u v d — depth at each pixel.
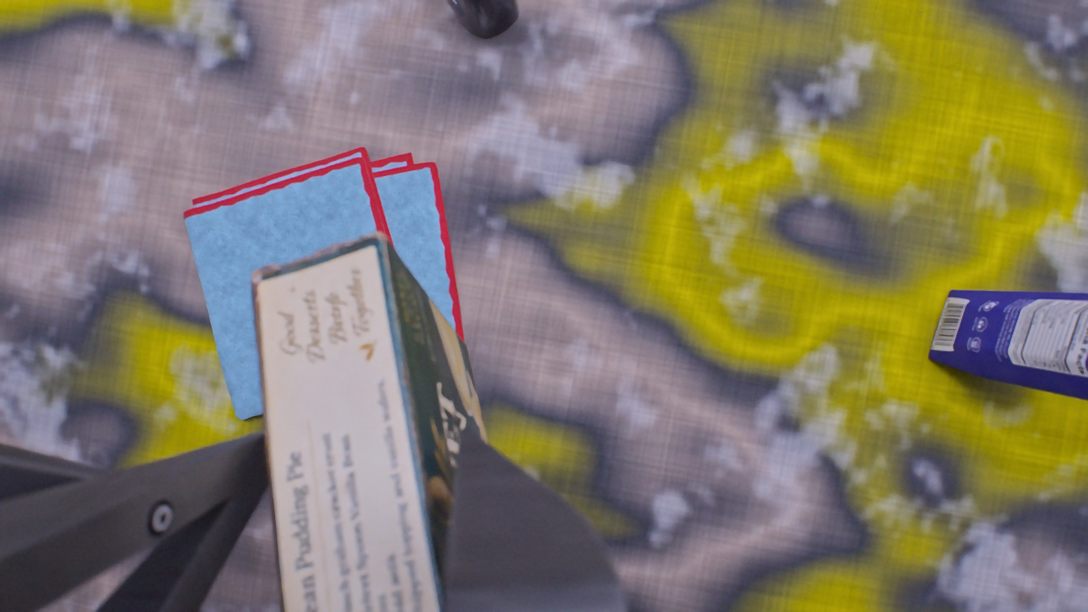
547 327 0.407
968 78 0.394
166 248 0.420
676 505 0.403
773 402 0.400
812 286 0.399
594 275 0.406
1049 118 0.391
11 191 0.425
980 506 0.393
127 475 0.107
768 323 0.400
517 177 0.408
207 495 0.117
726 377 0.401
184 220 0.409
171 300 0.420
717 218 0.402
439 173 0.411
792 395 0.399
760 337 0.400
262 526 0.417
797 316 0.399
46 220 0.424
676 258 0.403
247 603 0.417
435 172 0.408
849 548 0.398
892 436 0.396
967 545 0.394
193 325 0.419
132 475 0.107
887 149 0.396
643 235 0.404
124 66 0.421
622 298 0.405
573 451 0.406
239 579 0.417
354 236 0.404
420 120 0.411
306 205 0.406
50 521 0.087
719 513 0.402
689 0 0.402
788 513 0.400
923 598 0.395
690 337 0.403
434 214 0.407
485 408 0.409
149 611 0.105
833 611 0.398
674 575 0.403
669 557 0.403
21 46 0.425
